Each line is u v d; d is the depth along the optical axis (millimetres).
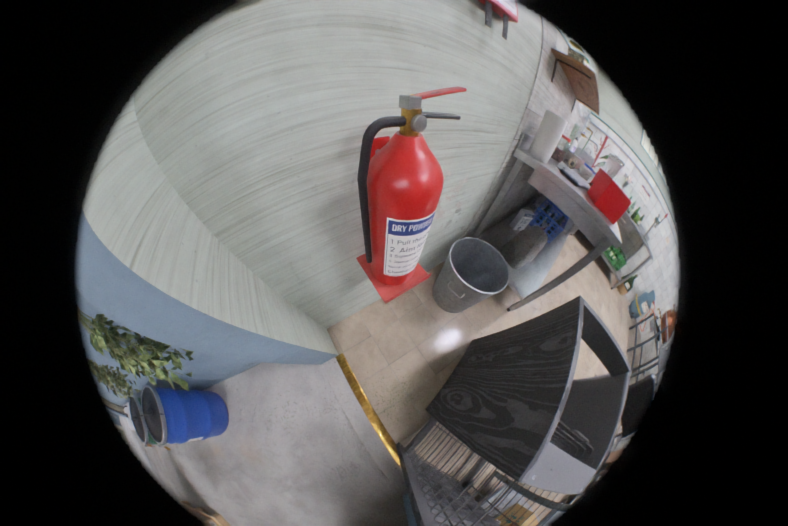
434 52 157
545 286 681
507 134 434
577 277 1138
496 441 244
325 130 225
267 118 163
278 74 119
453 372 810
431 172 222
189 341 165
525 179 874
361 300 911
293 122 189
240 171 198
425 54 160
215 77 70
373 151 296
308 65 127
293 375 816
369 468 562
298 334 474
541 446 136
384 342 927
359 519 356
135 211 64
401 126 193
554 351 289
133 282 64
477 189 648
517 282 900
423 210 262
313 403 743
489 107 309
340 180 319
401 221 277
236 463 461
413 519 268
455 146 390
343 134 245
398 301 1060
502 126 390
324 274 543
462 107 288
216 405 588
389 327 973
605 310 907
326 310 766
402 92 219
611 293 1001
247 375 788
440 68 191
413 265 431
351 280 675
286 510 331
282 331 376
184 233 156
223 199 210
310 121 201
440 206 599
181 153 114
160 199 107
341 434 663
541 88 255
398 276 451
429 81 212
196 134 113
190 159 130
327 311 781
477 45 140
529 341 422
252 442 572
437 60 174
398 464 573
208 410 508
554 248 1071
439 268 1191
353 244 507
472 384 559
